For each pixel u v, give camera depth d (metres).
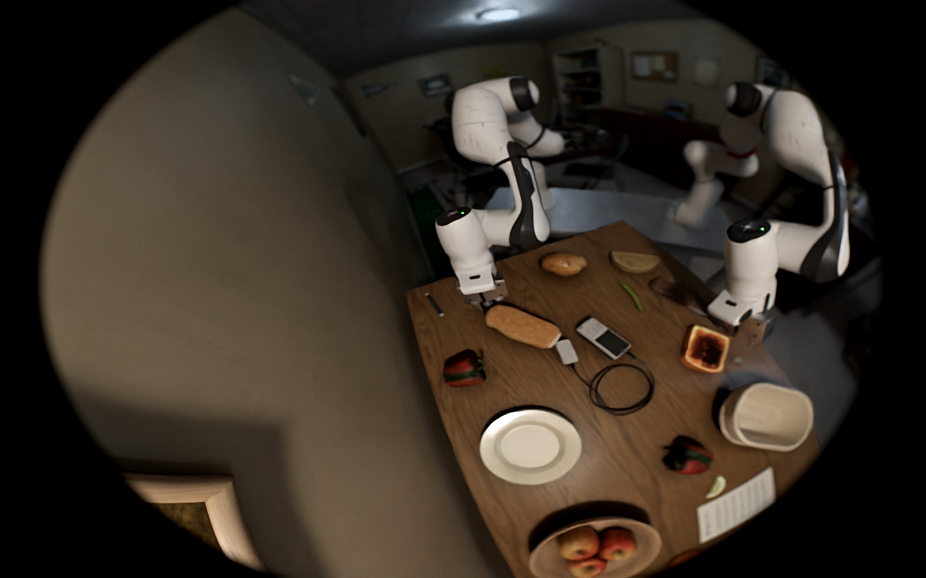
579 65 1.821
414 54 1.789
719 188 0.448
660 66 1.013
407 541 0.129
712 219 0.622
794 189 0.728
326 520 0.099
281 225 0.325
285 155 0.394
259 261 0.251
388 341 0.513
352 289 0.480
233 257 0.209
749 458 0.145
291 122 0.455
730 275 0.234
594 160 2.449
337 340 0.340
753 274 0.190
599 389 0.386
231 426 0.112
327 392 0.252
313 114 0.655
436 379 0.494
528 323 0.477
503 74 2.395
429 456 0.347
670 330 0.413
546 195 0.833
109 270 0.064
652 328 0.432
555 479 0.264
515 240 0.406
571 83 2.049
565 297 0.553
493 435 0.359
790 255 0.149
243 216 0.242
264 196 0.298
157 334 0.095
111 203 0.063
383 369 0.421
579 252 0.636
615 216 0.764
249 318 0.201
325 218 0.499
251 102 0.274
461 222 0.377
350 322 0.407
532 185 0.371
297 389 0.210
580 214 0.818
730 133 0.268
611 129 2.003
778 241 0.166
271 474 0.106
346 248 0.546
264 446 0.124
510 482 0.297
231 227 0.217
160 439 0.050
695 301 0.421
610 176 1.395
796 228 0.136
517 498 0.268
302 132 0.515
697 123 1.153
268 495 0.084
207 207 0.181
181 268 0.137
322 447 0.180
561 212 0.852
